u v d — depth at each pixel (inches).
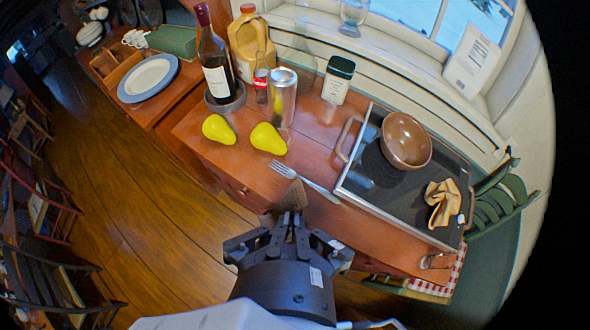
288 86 15.06
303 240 6.34
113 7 42.69
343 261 5.39
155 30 29.10
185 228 45.19
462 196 11.17
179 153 29.65
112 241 42.75
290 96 16.16
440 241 9.78
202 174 38.60
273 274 3.81
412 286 16.87
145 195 51.03
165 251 41.68
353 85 22.51
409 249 11.63
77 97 88.25
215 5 21.61
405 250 11.70
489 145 10.35
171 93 23.26
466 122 12.38
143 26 40.84
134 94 22.69
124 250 41.38
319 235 6.88
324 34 18.04
